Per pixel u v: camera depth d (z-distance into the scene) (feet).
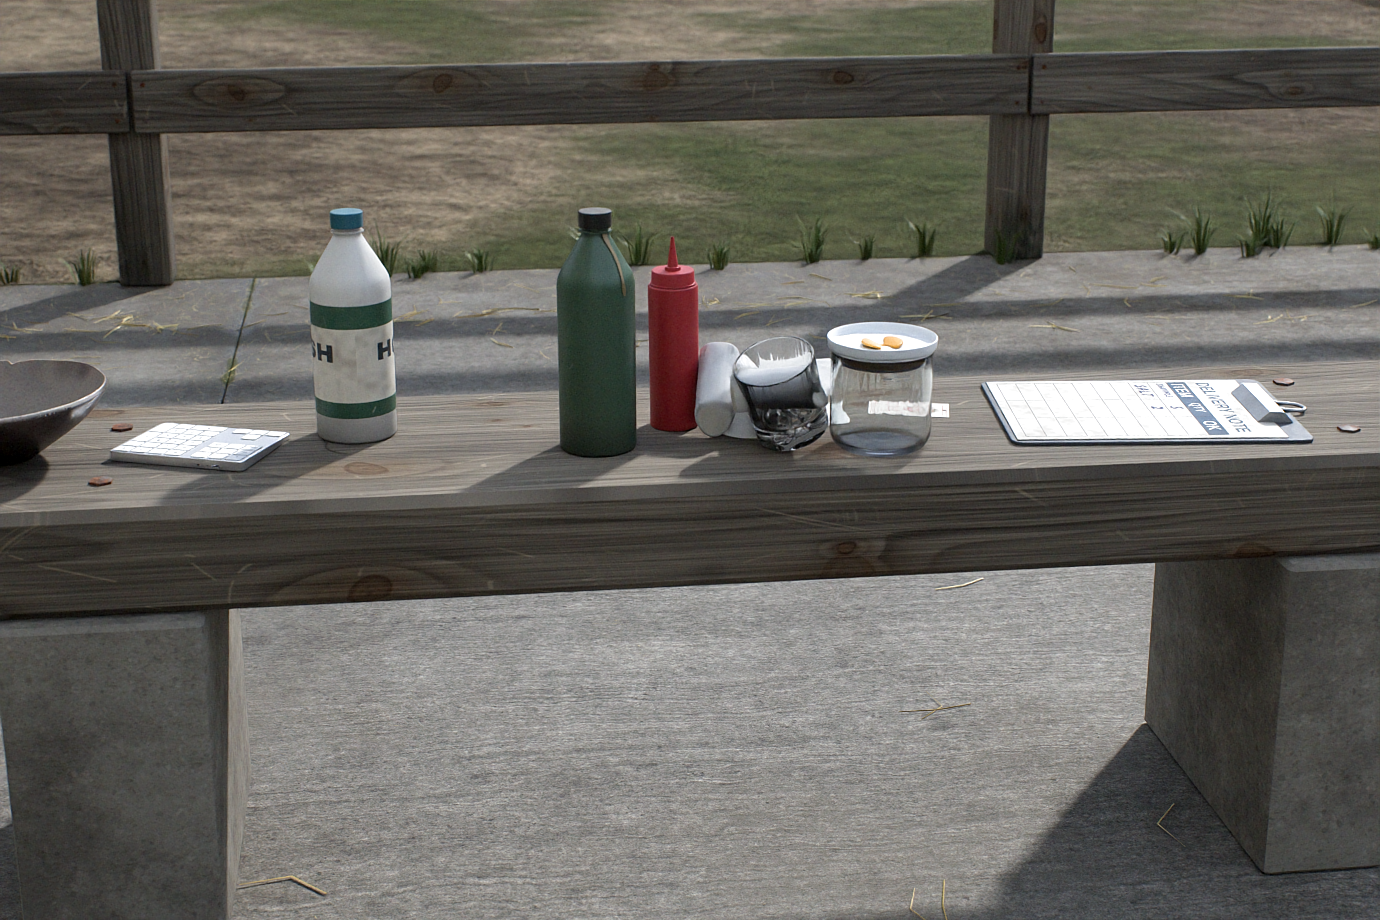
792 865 7.775
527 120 16.006
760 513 7.074
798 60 16.139
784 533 7.107
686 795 8.294
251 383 13.656
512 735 8.797
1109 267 16.677
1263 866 7.690
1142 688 9.232
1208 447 7.398
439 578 6.997
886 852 7.866
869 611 10.055
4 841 7.948
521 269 16.624
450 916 7.437
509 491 6.971
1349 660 7.463
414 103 15.858
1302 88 16.723
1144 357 14.225
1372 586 7.385
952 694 9.175
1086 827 8.047
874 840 7.952
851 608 10.090
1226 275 16.423
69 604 6.859
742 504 7.056
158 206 15.928
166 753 6.989
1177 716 8.496
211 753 7.023
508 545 6.993
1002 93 16.420
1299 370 8.308
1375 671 7.490
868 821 8.092
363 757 8.607
